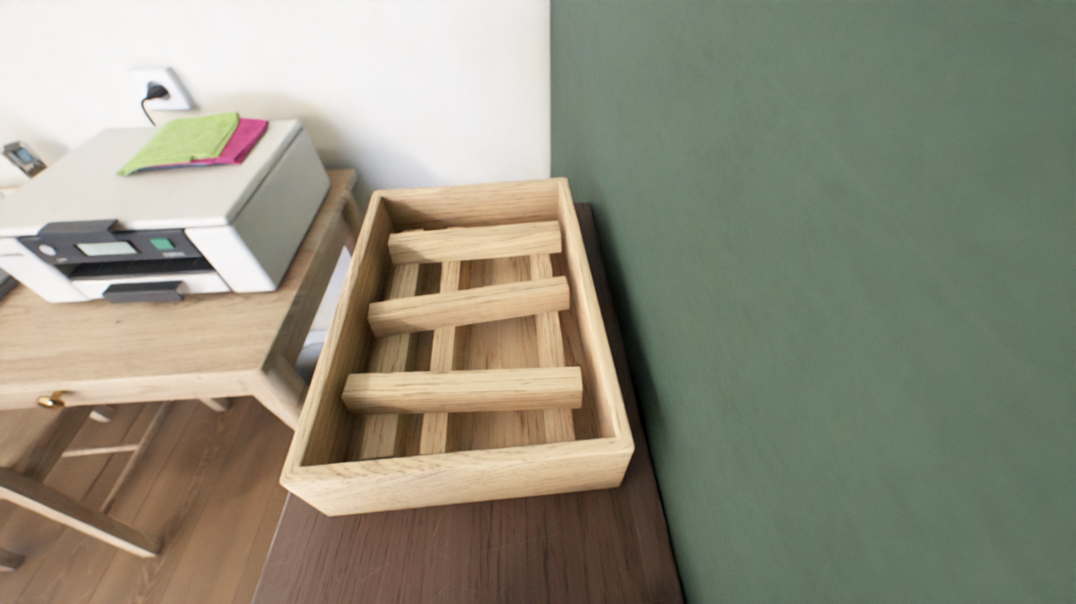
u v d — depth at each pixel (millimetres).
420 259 335
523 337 305
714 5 141
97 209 632
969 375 65
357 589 208
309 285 850
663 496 233
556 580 208
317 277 884
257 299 723
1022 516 59
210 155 699
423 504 229
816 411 101
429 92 912
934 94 68
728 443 149
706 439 169
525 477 211
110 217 616
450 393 234
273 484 1241
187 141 722
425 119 956
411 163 1037
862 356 86
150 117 921
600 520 226
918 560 76
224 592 1061
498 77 896
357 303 281
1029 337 57
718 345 153
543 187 359
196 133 743
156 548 1123
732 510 149
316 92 900
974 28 61
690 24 161
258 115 930
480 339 305
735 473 145
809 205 99
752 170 123
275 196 736
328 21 804
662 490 234
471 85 906
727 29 133
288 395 731
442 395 235
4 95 872
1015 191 58
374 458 230
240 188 661
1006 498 61
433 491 215
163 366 632
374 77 884
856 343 87
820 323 98
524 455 196
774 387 118
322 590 208
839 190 90
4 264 649
